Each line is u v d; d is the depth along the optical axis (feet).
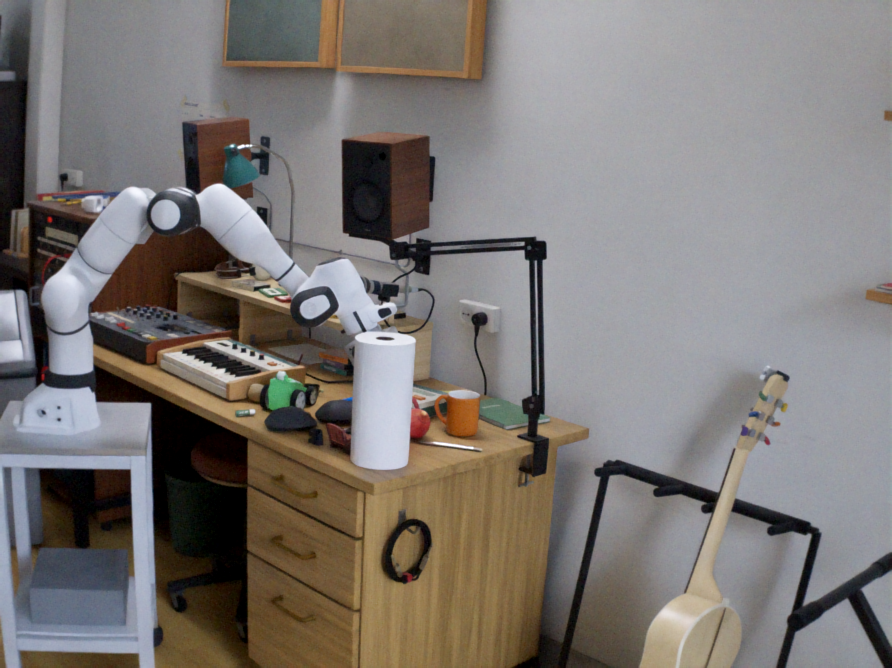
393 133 10.460
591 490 9.775
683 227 8.843
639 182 9.093
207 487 12.051
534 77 9.745
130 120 14.718
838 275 7.933
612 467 8.871
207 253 12.902
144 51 14.326
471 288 10.544
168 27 13.857
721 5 8.352
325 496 8.495
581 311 9.658
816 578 8.276
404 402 8.254
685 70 8.659
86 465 8.488
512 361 10.276
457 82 10.397
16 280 14.890
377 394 8.158
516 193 10.035
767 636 8.627
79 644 8.779
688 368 8.947
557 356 9.897
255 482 9.146
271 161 12.527
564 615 10.137
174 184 14.036
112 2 14.875
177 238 12.579
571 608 9.238
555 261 9.803
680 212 8.847
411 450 8.760
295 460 8.722
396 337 8.348
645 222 9.095
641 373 9.279
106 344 11.159
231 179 11.356
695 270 8.807
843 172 7.812
